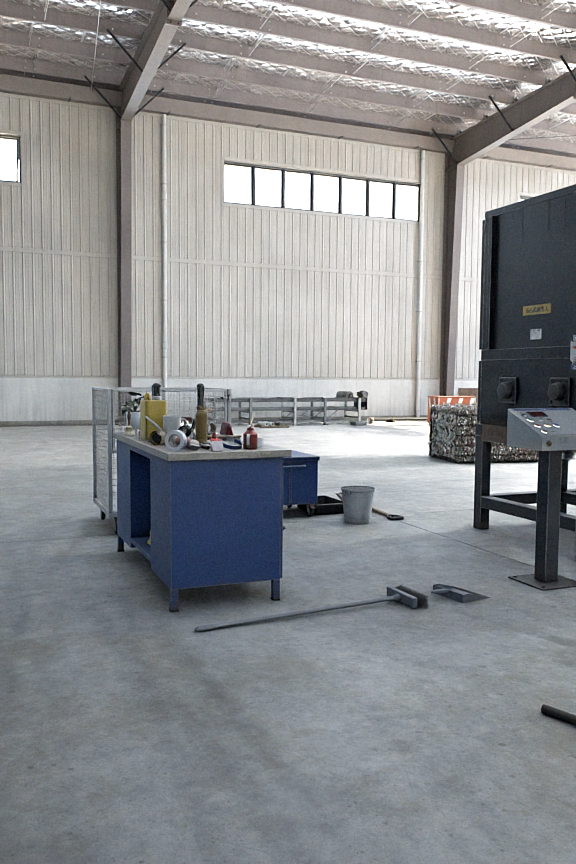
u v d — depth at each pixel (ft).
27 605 13.846
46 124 60.473
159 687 10.254
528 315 19.033
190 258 65.613
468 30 53.978
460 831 7.053
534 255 18.785
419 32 52.796
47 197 60.896
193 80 62.113
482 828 7.102
